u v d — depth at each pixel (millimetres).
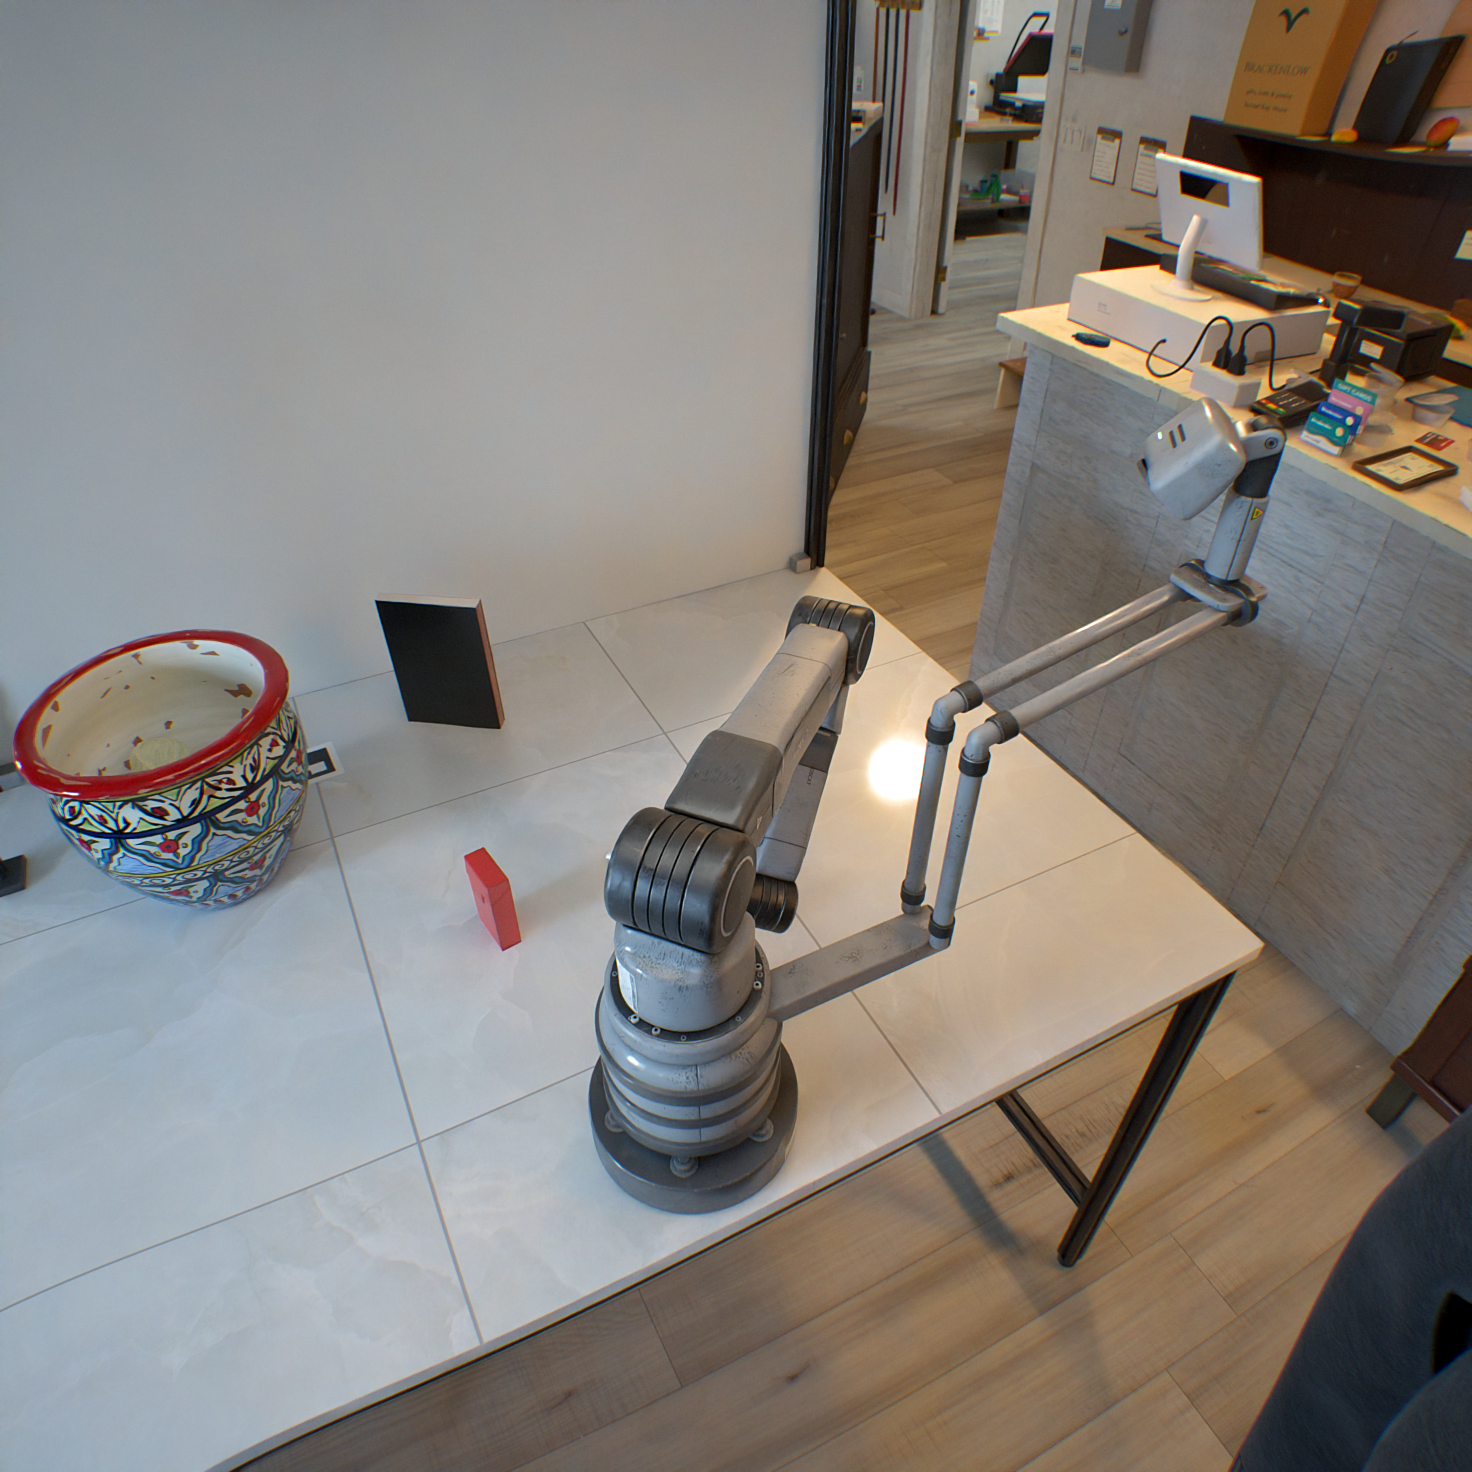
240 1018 1075
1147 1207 1796
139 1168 936
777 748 821
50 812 1325
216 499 1304
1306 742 2024
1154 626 2309
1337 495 1795
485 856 1112
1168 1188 1823
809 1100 999
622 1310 1670
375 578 1473
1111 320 2228
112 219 1065
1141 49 3874
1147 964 1127
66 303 1090
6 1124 966
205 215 1107
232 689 1226
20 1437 767
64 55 979
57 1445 760
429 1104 997
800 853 1019
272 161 1107
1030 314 2379
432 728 1462
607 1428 1525
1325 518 1833
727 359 1530
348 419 1325
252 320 1200
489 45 1138
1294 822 2110
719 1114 848
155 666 1182
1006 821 1307
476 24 1118
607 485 1559
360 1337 823
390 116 1136
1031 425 2476
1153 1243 1744
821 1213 1798
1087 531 2413
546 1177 939
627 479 1569
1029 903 1198
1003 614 2801
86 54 984
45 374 1121
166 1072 1020
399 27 1084
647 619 1692
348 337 1265
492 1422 1528
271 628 1443
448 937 1161
